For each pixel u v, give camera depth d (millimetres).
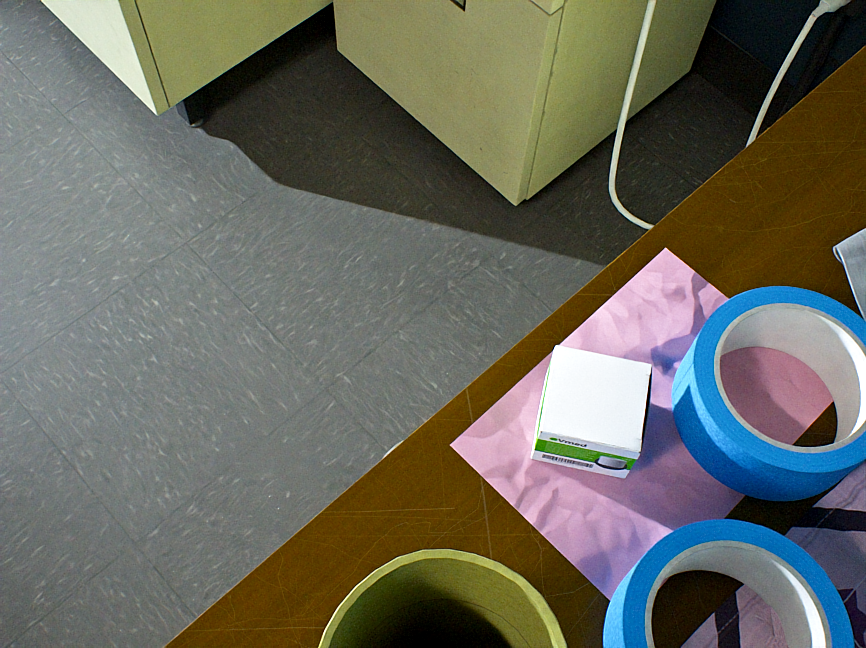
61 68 1591
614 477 540
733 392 563
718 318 529
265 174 1510
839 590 515
